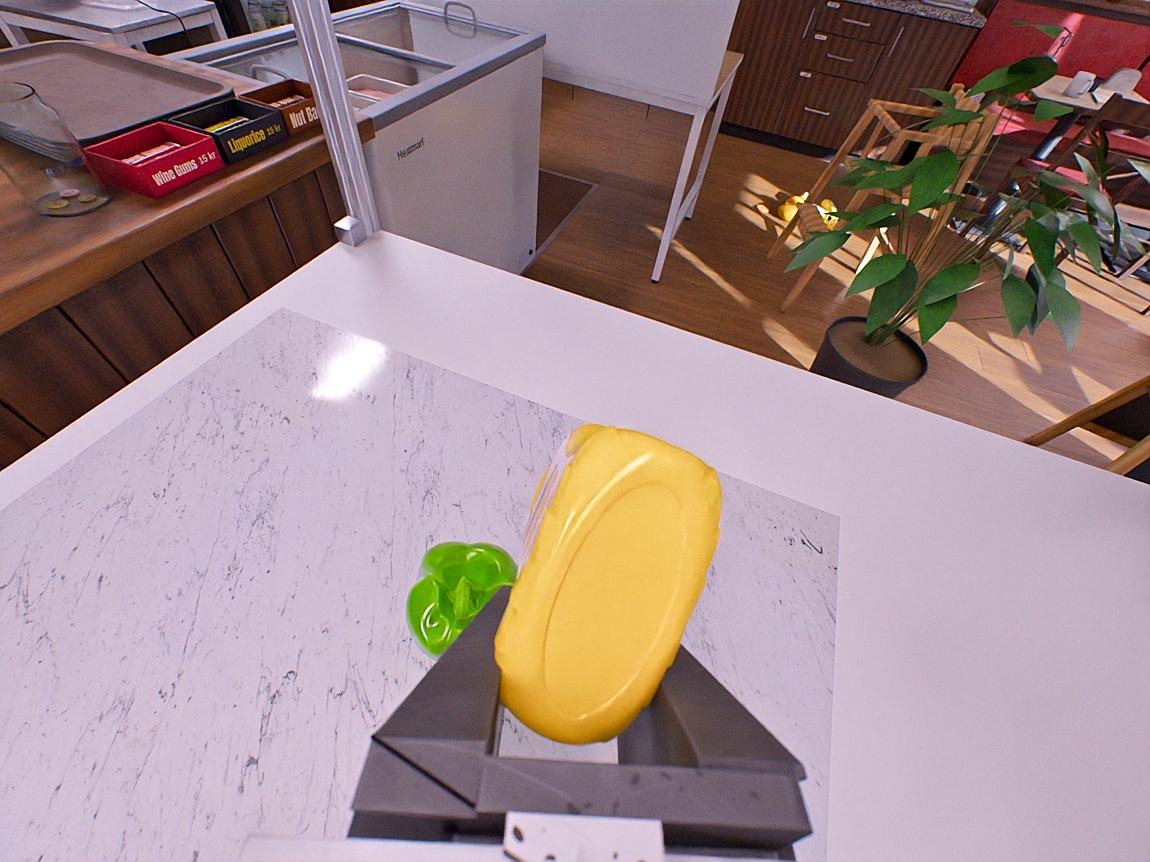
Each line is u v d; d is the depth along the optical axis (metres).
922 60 2.963
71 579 0.360
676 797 0.071
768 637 0.387
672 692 0.102
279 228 0.896
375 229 0.691
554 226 2.546
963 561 0.451
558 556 0.101
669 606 0.103
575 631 0.102
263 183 0.782
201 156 0.722
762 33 3.143
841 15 2.951
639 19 1.594
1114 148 2.940
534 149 1.854
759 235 2.721
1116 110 2.091
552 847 0.065
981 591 0.434
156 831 0.279
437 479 0.447
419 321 0.584
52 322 0.627
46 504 0.393
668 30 1.586
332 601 0.369
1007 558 0.459
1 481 0.403
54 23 1.477
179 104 0.828
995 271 2.745
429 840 0.083
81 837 0.275
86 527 0.385
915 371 1.583
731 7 1.488
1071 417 1.717
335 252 0.654
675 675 0.111
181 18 1.627
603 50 1.694
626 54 1.677
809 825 0.071
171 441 0.443
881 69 3.059
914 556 0.449
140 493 0.408
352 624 0.360
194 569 0.373
